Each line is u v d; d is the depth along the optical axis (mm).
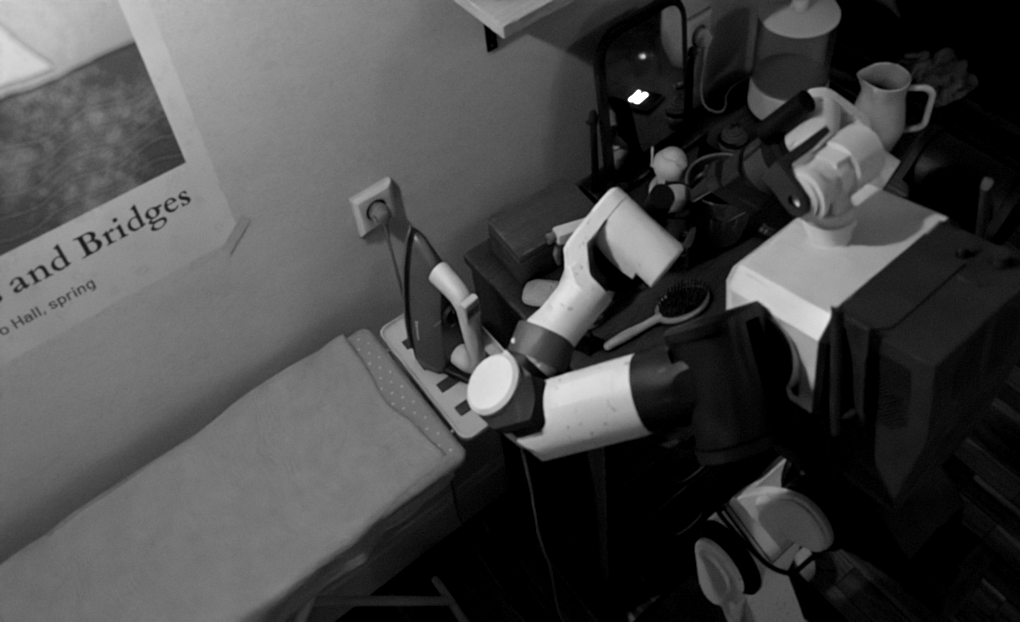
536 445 1093
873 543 1218
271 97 1380
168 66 1252
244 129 1381
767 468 1572
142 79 1240
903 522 1188
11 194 1213
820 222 1058
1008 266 992
